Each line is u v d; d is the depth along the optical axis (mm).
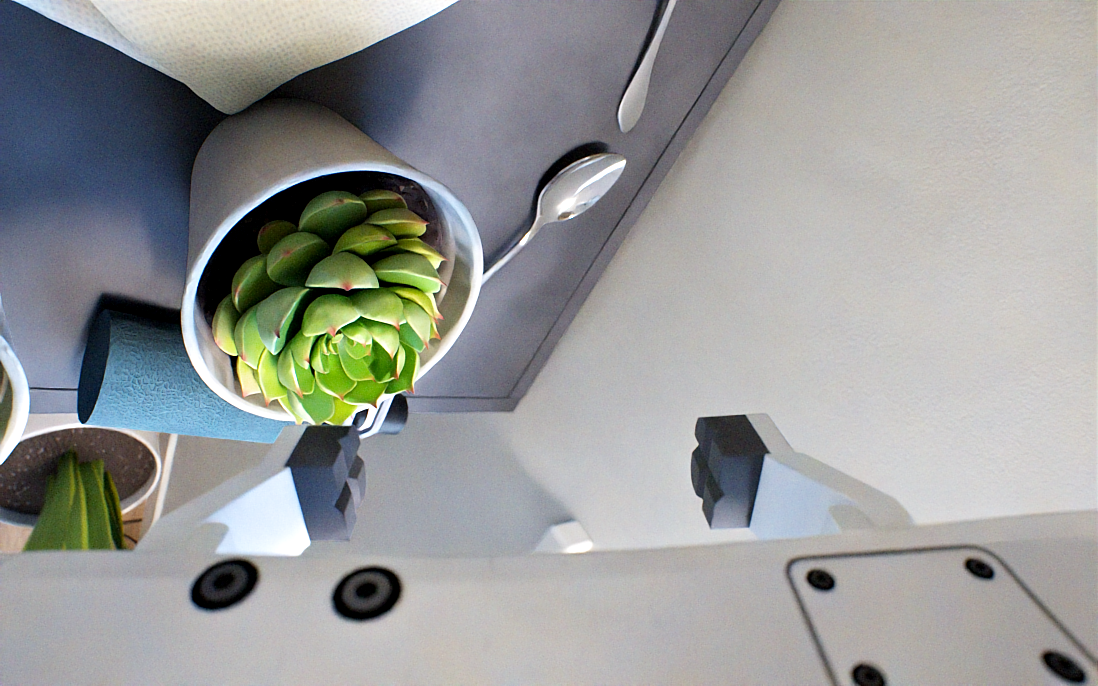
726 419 116
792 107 294
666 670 55
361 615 60
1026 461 219
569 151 275
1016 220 224
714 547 72
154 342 187
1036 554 67
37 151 153
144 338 184
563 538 358
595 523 373
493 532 439
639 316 358
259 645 56
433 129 227
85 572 63
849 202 274
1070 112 213
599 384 376
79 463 898
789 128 296
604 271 354
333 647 56
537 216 285
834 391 276
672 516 335
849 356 272
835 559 68
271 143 149
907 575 65
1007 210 226
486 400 375
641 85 267
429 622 60
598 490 373
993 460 227
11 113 145
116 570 64
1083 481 206
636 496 353
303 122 162
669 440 339
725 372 317
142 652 54
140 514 1337
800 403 288
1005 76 228
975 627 58
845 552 69
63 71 145
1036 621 58
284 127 157
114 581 62
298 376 155
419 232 164
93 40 144
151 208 182
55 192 162
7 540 1159
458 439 472
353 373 170
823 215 283
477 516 452
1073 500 207
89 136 158
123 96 156
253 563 67
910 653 55
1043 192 218
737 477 107
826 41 282
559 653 57
